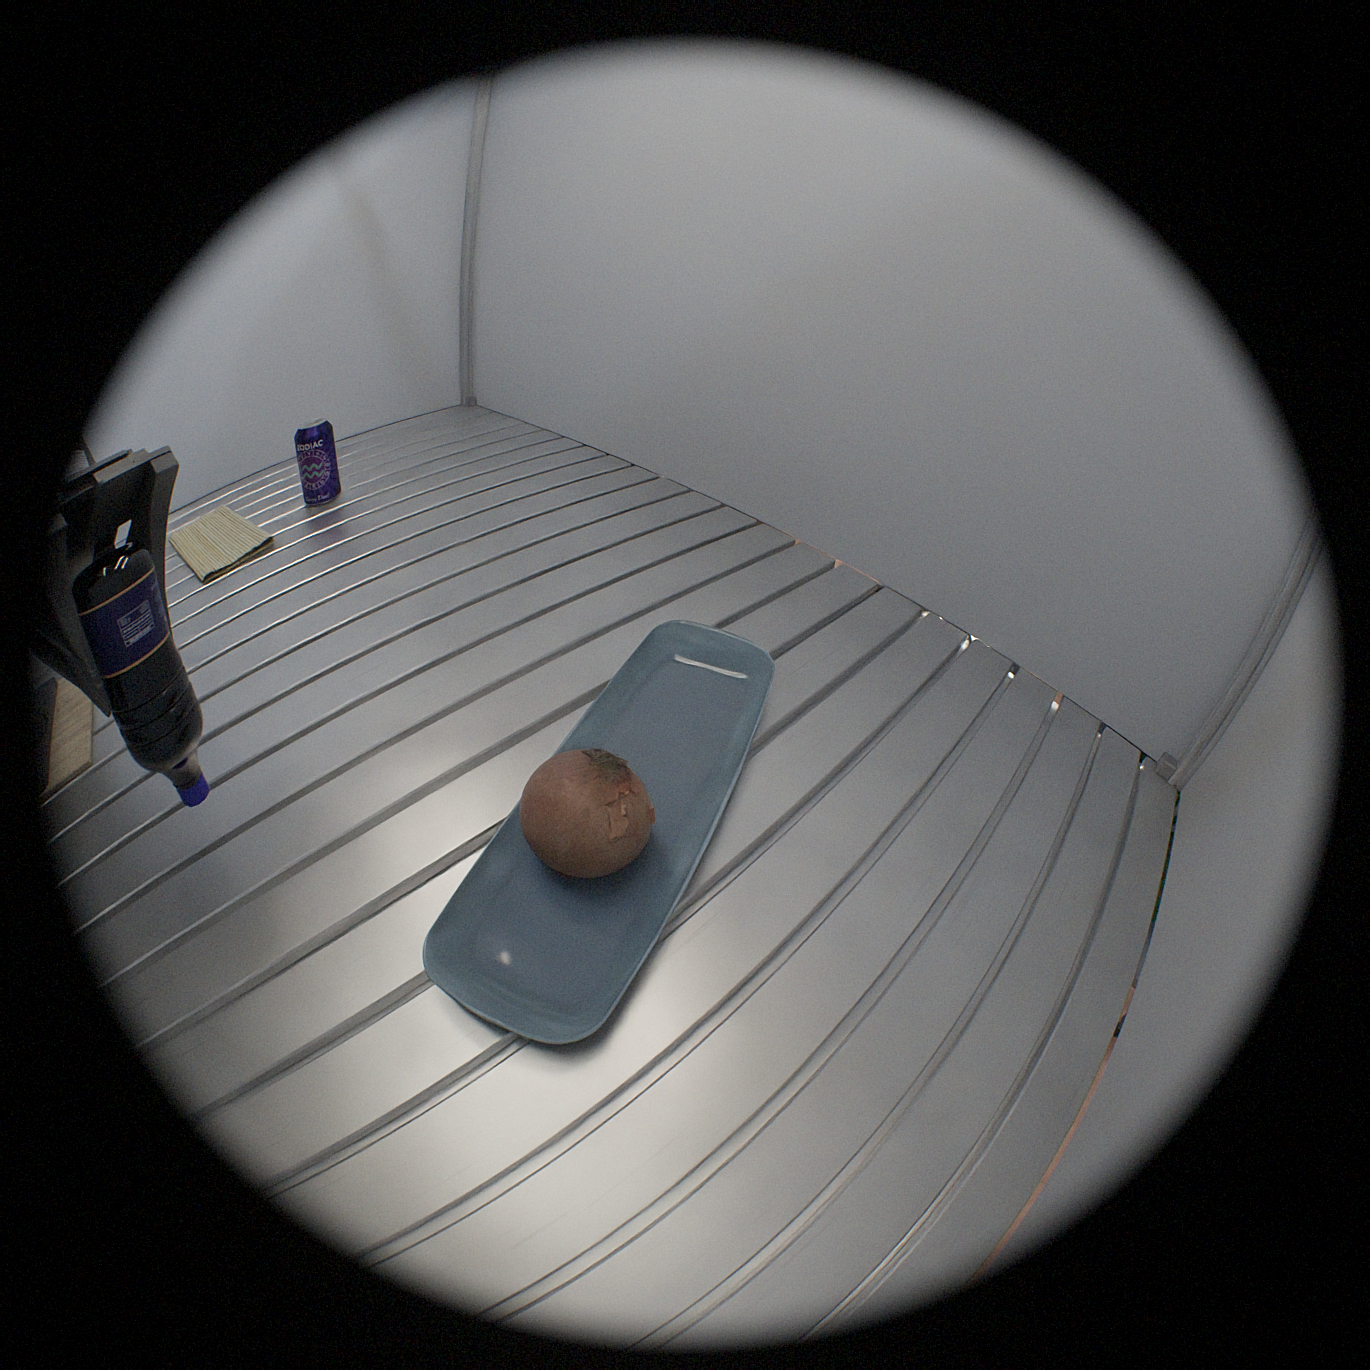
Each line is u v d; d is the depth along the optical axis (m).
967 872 0.375
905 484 0.560
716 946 0.318
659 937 0.332
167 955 0.237
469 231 0.806
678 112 0.456
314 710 0.416
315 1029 0.239
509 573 0.582
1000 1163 0.209
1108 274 0.295
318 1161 0.186
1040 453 0.439
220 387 0.658
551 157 0.614
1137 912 0.334
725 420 0.683
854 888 0.353
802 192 0.446
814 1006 0.293
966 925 0.333
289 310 0.674
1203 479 0.325
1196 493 0.337
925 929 0.344
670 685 0.472
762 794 0.405
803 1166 0.220
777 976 0.306
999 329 0.404
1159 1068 0.183
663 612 0.552
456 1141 0.213
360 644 0.481
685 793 0.394
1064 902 0.345
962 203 0.349
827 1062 0.267
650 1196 0.205
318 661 0.459
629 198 0.585
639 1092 0.259
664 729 0.437
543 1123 0.229
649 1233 0.189
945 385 0.474
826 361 0.550
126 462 0.180
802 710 0.486
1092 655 0.484
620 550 0.633
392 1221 0.167
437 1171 0.197
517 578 0.576
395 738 0.412
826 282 0.497
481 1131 0.220
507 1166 0.208
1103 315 0.323
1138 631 0.436
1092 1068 0.246
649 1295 0.159
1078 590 0.470
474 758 0.404
